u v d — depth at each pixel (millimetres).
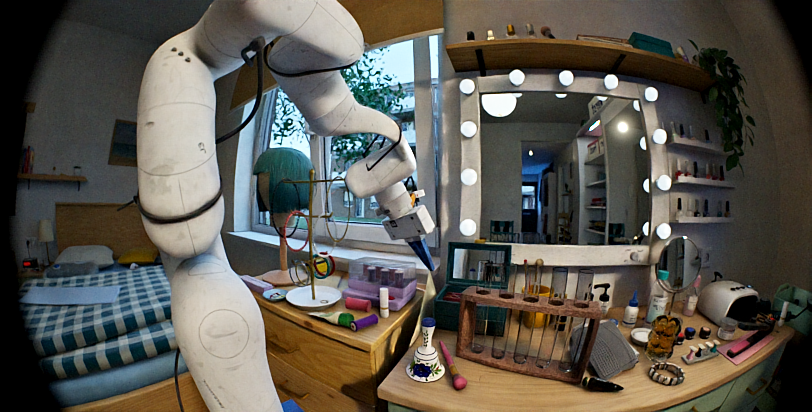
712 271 382
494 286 637
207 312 124
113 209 823
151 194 100
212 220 149
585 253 572
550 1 609
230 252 1289
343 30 203
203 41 124
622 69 506
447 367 394
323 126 316
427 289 590
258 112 1374
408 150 412
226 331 133
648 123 482
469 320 453
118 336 239
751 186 268
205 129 138
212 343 121
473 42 584
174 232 115
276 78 251
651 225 489
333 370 449
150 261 985
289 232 1226
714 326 222
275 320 519
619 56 450
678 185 467
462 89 661
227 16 107
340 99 302
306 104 284
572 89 577
